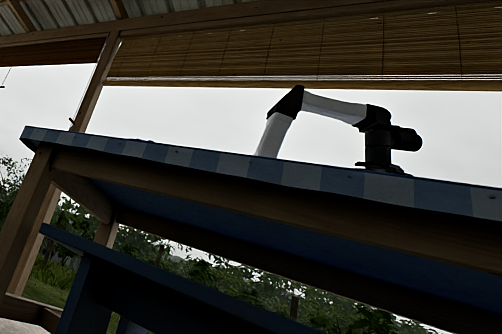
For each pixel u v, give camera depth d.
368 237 0.624
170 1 2.859
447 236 0.570
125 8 3.110
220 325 0.740
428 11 1.723
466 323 0.877
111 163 1.025
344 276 1.049
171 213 1.319
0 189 9.289
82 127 2.610
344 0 1.954
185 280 0.721
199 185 0.844
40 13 3.722
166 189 0.887
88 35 3.162
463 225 0.567
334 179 0.642
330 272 1.072
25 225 1.090
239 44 2.227
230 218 1.073
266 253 1.190
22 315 1.138
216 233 1.298
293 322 0.593
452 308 0.902
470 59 1.509
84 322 0.879
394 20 1.786
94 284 0.904
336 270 1.067
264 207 0.741
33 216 1.117
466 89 1.460
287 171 0.694
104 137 1.010
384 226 0.619
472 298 0.830
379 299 0.984
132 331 1.197
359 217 0.645
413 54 1.641
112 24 3.040
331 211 0.673
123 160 1.007
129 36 2.885
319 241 0.926
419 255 0.584
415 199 0.566
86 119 2.644
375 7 1.841
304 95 1.116
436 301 0.923
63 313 0.851
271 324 0.608
